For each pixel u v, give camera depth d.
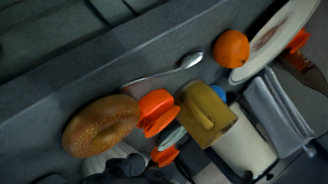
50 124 0.272
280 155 0.654
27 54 0.310
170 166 0.827
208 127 0.390
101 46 0.269
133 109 0.300
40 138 0.279
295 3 0.485
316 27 0.672
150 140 0.566
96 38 0.274
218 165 0.595
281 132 0.628
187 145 0.865
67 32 0.330
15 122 0.232
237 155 0.638
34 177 0.339
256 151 0.632
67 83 0.245
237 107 0.686
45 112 0.251
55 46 0.318
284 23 0.539
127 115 0.294
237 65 0.380
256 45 0.526
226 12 0.342
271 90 0.642
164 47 0.306
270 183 0.848
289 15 0.519
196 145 0.867
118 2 0.352
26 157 0.289
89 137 0.276
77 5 0.355
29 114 0.237
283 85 0.885
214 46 0.382
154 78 0.332
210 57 0.427
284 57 0.700
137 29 0.284
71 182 0.444
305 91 0.818
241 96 0.816
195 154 0.852
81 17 0.344
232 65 0.379
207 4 0.311
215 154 0.602
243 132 0.647
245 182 0.587
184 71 0.400
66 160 0.364
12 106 0.229
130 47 0.271
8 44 0.315
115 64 0.268
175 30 0.294
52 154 0.324
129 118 0.303
